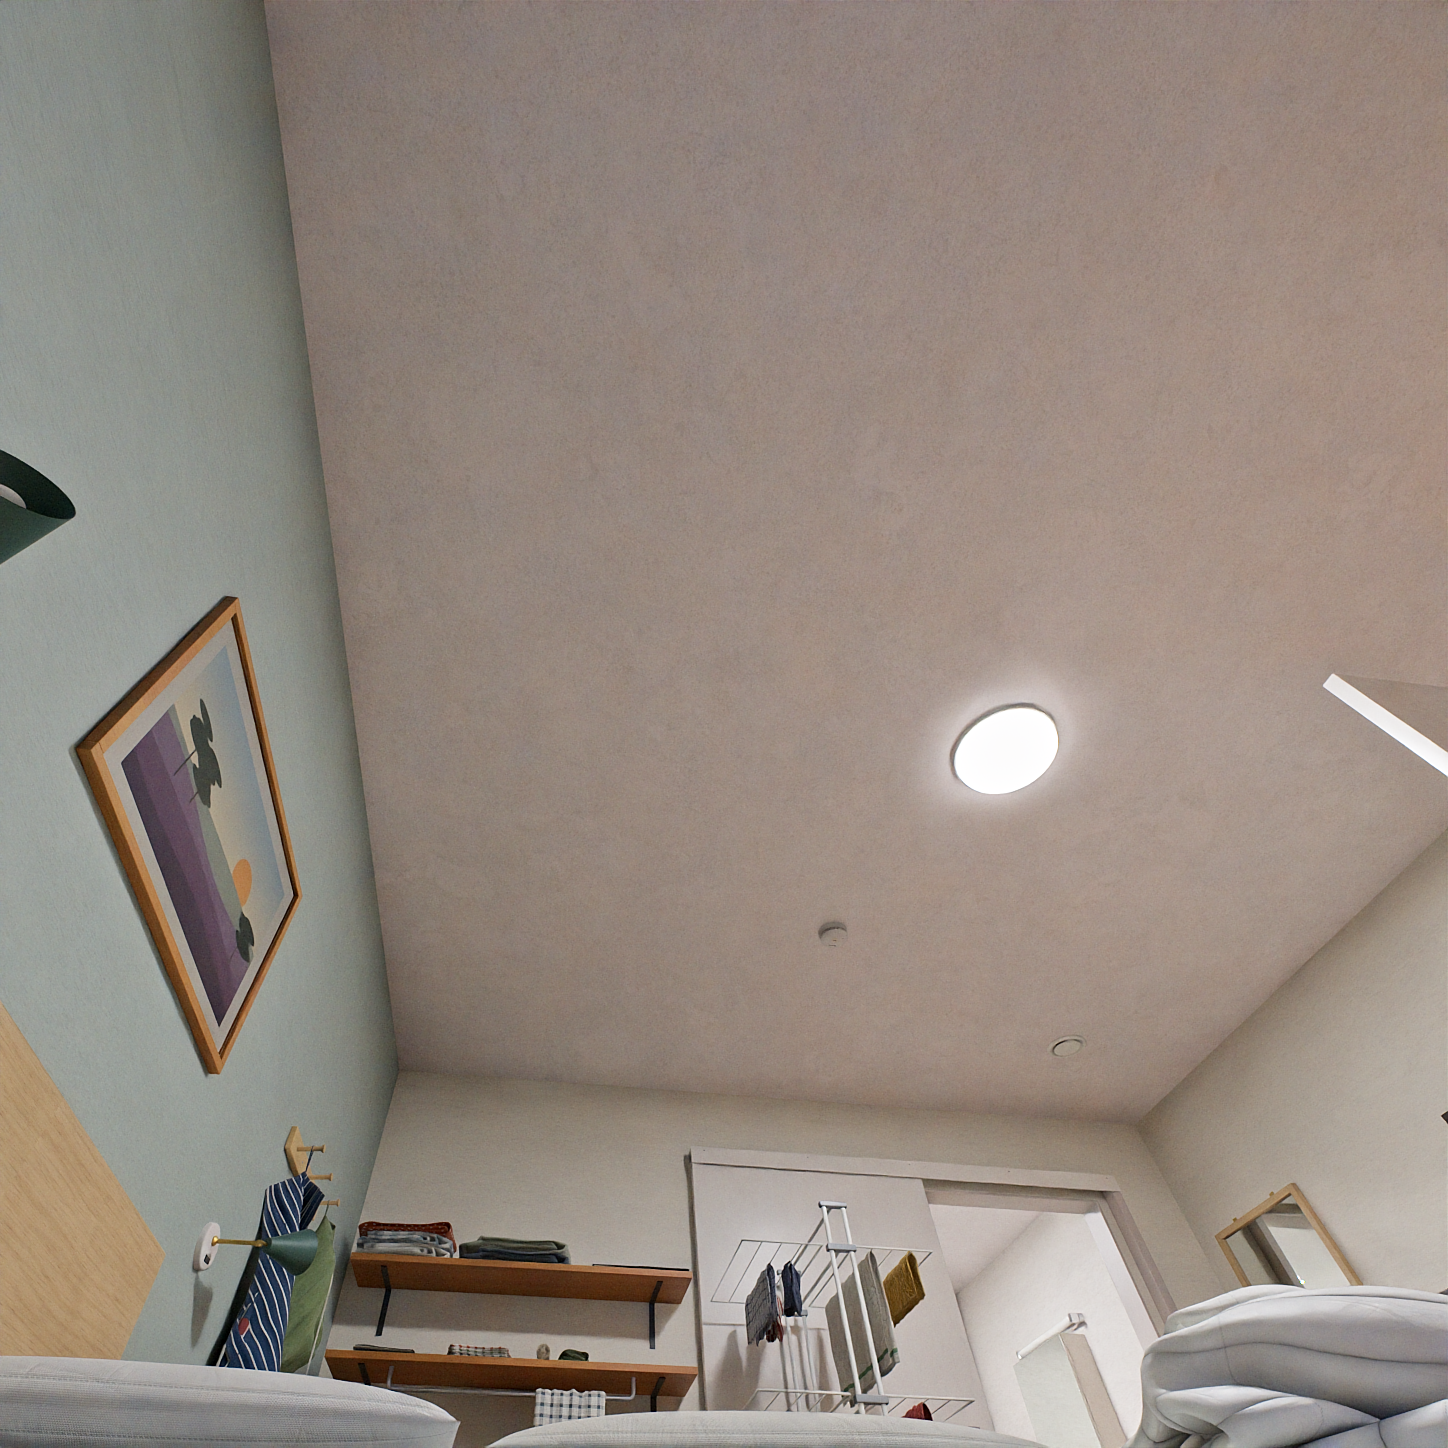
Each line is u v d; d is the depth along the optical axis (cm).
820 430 191.9
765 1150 367.7
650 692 240.2
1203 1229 357.5
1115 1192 366.3
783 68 150.3
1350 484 199.2
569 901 300.2
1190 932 309.1
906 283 172.4
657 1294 303.8
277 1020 203.7
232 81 136.5
